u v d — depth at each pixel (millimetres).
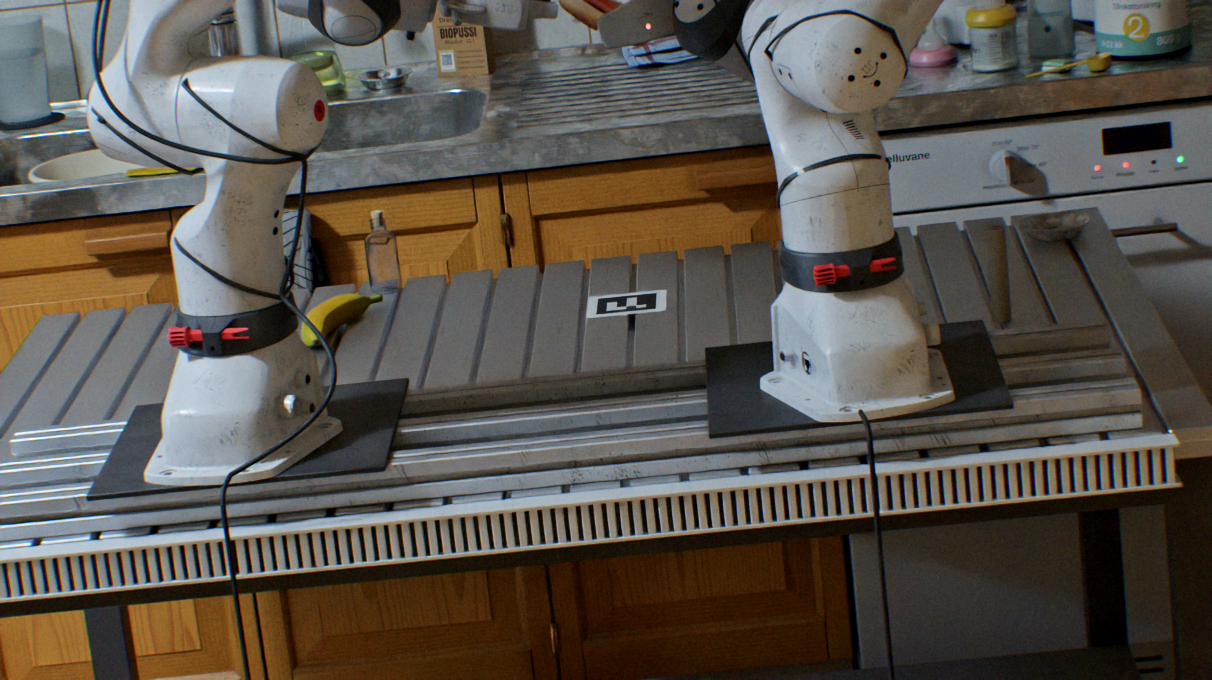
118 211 4062
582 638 4239
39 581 2996
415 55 4589
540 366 3406
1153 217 4064
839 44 2878
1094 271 3523
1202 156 4037
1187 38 4087
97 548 2989
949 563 4199
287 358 3057
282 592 4227
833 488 2949
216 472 2984
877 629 4226
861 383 2955
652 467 2992
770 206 4076
